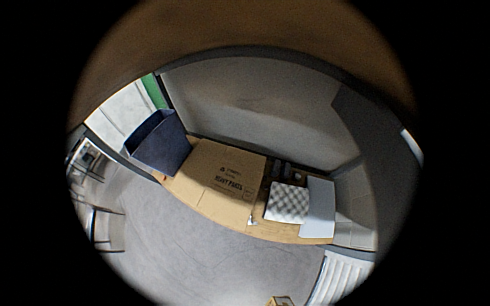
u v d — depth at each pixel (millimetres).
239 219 386
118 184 541
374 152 68
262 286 205
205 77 431
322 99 312
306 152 621
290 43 114
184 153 665
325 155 557
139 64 84
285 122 507
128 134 757
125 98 548
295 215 389
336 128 374
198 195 451
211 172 544
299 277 210
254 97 456
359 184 378
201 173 537
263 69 324
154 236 365
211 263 334
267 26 58
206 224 536
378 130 61
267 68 314
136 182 638
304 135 518
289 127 522
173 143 524
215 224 543
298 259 328
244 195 465
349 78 140
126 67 52
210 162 587
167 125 435
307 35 53
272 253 397
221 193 468
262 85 388
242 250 423
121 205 405
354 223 263
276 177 619
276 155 791
